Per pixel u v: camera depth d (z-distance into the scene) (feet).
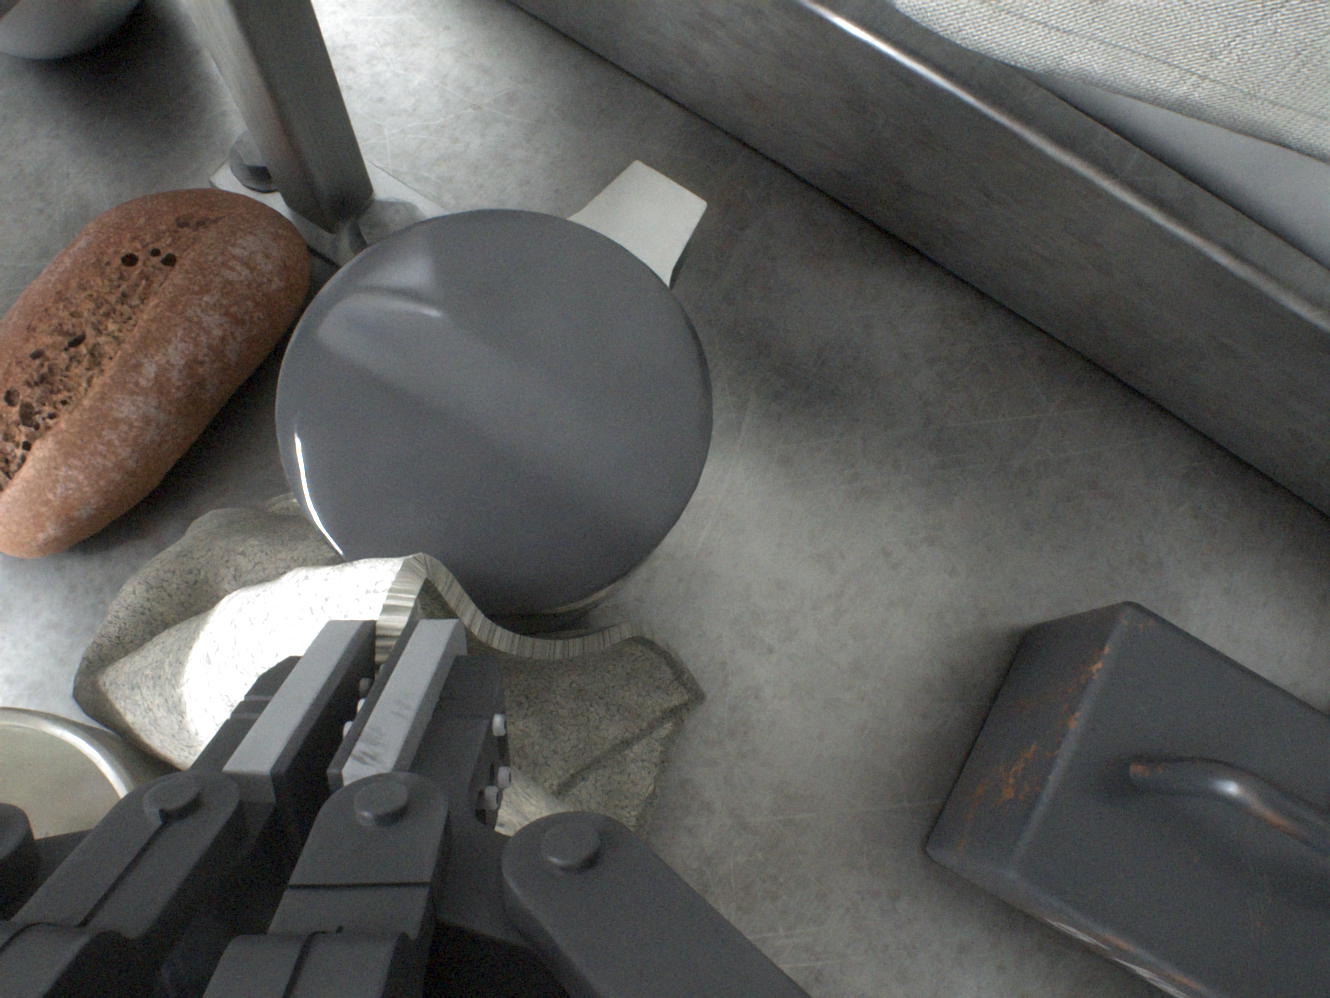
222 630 0.599
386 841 0.272
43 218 1.073
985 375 1.127
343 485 0.567
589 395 0.589
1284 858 0.814
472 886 0.277
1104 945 0.847
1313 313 0.888
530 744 0.921
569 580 0.570
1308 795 0.830
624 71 1.189
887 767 1.003
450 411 0.576
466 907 0.269
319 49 0.856
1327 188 0.899
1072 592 1.069
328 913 0.245
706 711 1.001
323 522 0.567
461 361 0.584
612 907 0.246
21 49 1.043
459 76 1.167
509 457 0.573
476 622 0.547
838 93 1.006
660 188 0.656
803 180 1.172
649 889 0.252
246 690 0.589
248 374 1.000
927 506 1.080
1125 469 1.113
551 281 0.608
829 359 1.114
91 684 0.763
